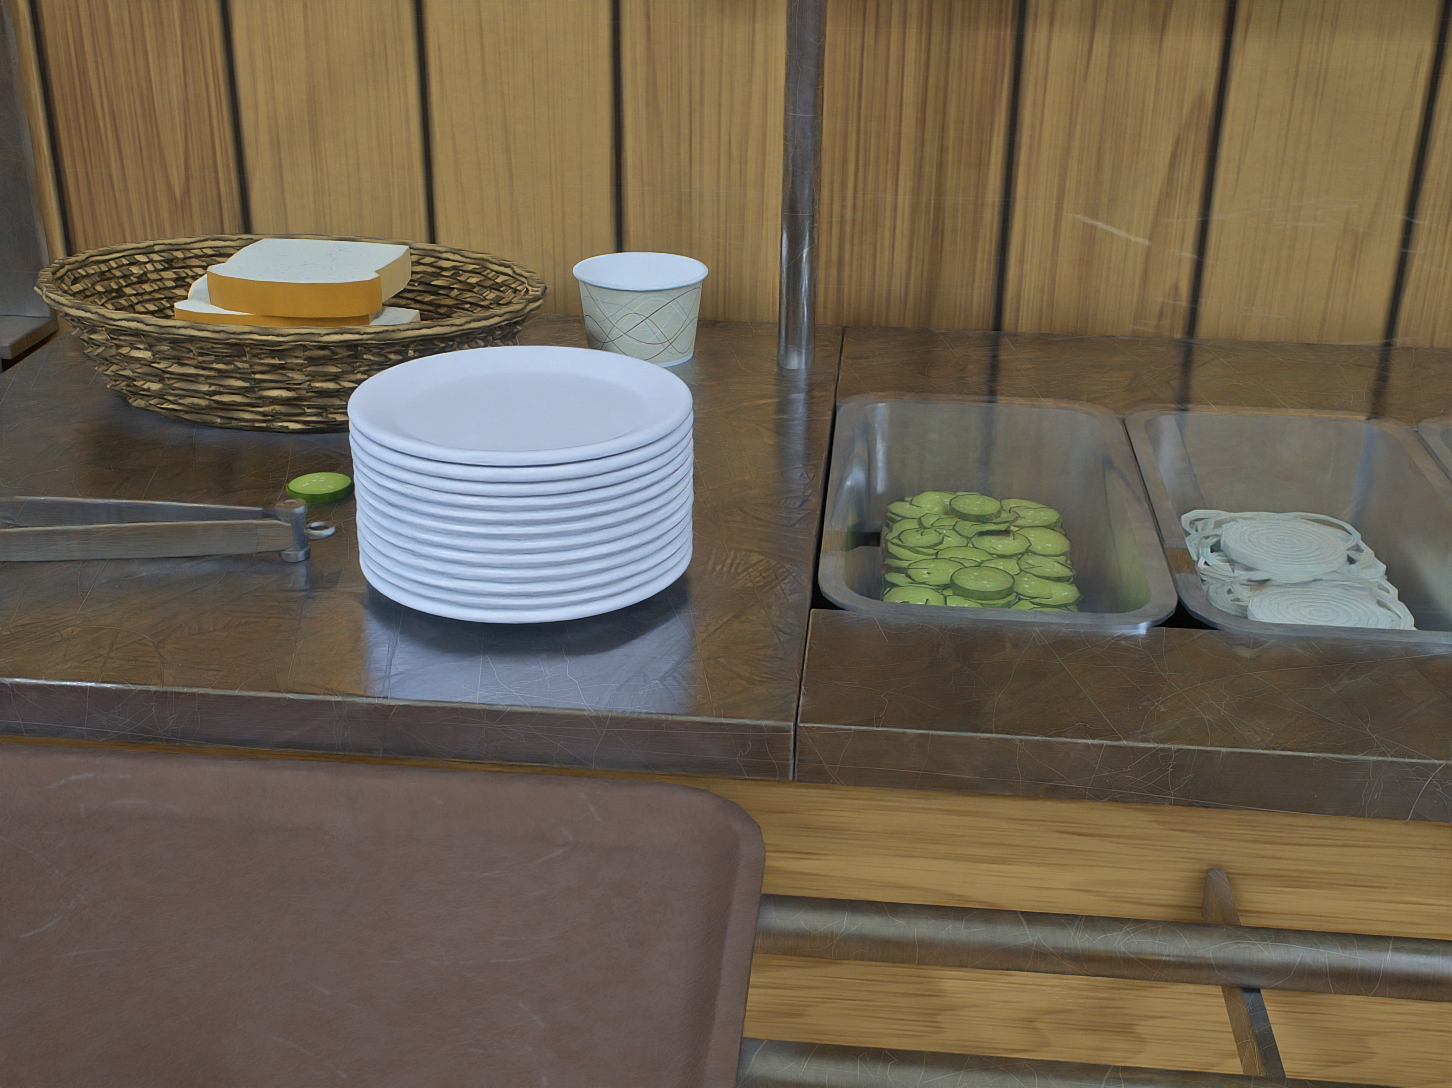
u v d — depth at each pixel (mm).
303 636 813
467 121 1267
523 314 1057
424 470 781
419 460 784
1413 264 1248
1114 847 779
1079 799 748
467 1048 620
